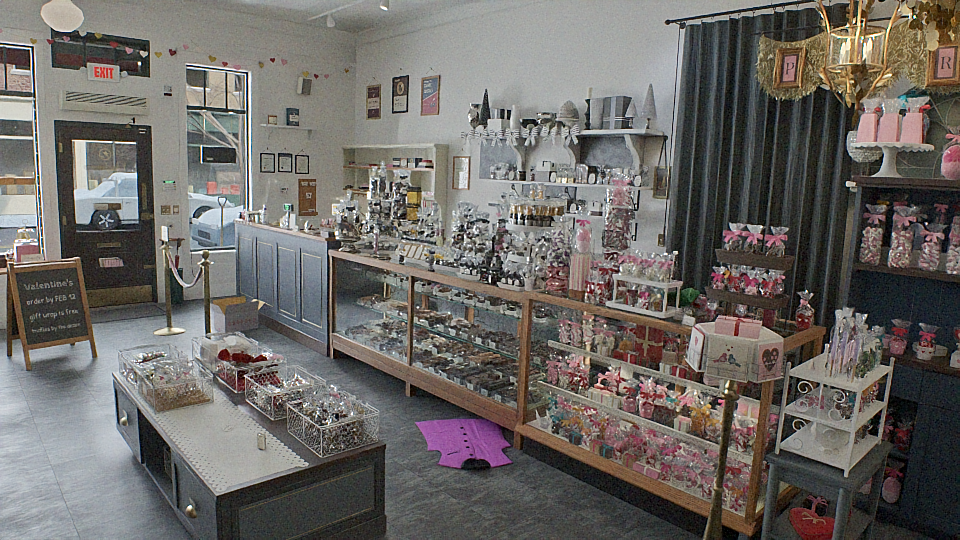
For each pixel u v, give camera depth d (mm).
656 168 5379
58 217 6620
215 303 6383
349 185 8960
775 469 2598
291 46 8175
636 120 5508
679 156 5065
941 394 2831
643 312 3106
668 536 2949
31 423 3868
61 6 4514
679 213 5131
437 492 3297
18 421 3884
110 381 4712
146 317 6742
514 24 6512
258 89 7946
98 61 7009
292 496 2533
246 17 7647
